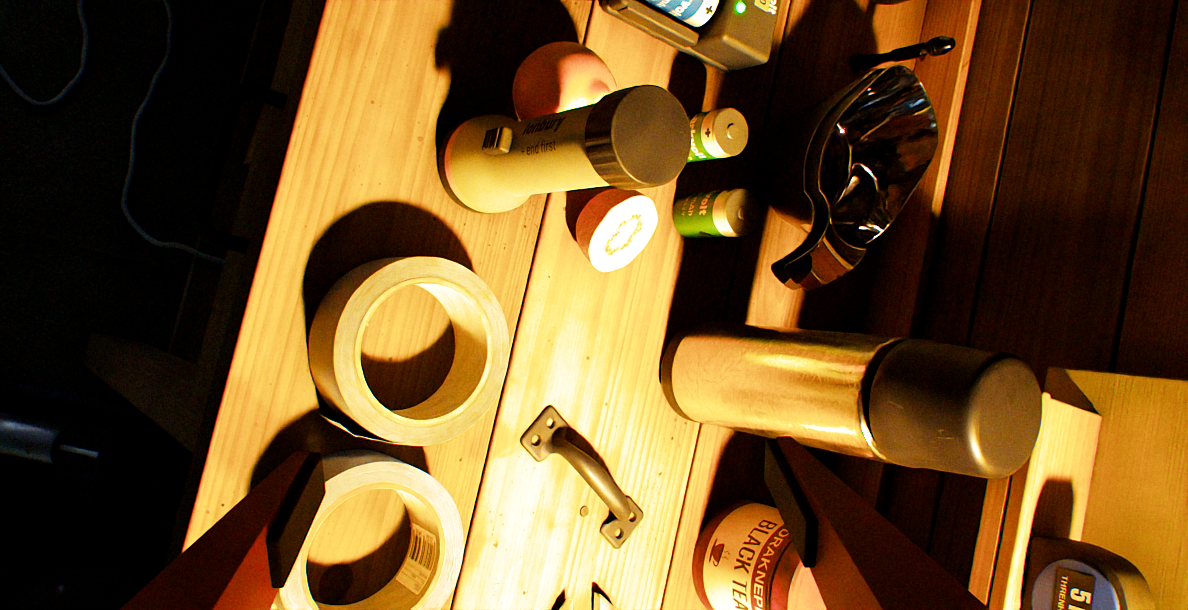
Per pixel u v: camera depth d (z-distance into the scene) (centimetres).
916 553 14.5
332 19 57.1
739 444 76.6
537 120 53.8
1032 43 78.8
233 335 56.0
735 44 67.9
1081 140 73.2
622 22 68.6
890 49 84.4
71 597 122.5
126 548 132.7
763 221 77.0
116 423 131.2
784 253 78.4
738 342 66.1
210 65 135.8
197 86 134.9
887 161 77.4
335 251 57.8
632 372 70.5
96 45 127.7
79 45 126.6
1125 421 63.1
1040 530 60.9
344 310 53.7
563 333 67.0
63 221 126.5
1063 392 67.0
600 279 68.5
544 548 66.9
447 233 61.8
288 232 56.2
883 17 83.7
